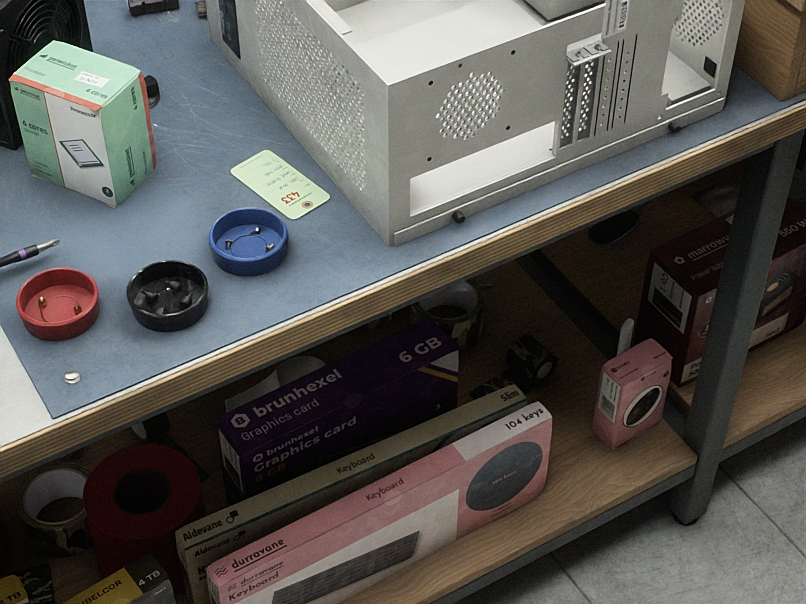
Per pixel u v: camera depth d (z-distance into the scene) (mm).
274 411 1715
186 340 1223
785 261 1921
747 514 2048
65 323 1208
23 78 1288
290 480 1684
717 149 1411
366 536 1687
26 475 1885
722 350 1765
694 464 1922
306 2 1254
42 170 1357
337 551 1672
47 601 1695
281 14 1318
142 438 1915
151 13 1554
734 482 2088
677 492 2001
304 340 1259
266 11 1351
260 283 1270
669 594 1957
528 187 1350
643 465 1897
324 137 1340
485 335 2058
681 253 1909
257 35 1392
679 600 1950
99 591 1548
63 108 1277
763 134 1438
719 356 1776
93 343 1221
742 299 1694
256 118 1430
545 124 1309
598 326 2302
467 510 1781
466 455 1710
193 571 1651
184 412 1959
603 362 2022
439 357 1774
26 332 1229
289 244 1305
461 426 1740
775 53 1427
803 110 1449
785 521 2040
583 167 1376
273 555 1612
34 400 1180
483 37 1489
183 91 1460
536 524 1832
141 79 1300
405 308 2095
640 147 1399
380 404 1762
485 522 1826
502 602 1948
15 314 1244
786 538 2020
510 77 1243
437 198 1317
